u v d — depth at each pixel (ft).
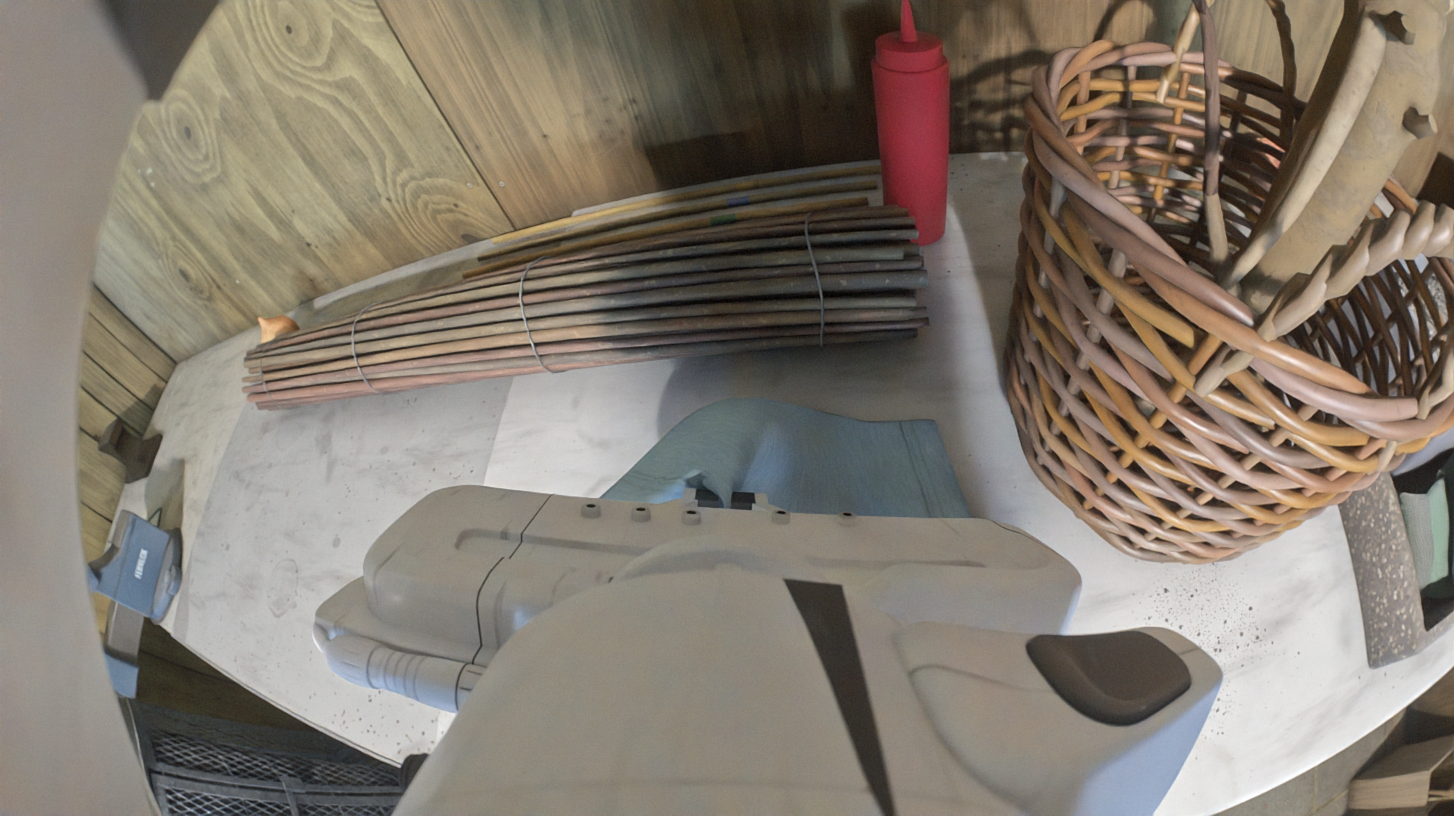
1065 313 0.679
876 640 0.203
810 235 1.070
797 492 0.966
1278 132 1.162
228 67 1.118
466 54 1.329
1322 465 0.395
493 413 1.474
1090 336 0.637
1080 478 0.839
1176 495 0.629
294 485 1.561
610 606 0.212
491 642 0.343
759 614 0.199
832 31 1.298
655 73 1.441
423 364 1.347
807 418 1.108
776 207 1.592
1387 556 0.513
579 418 1.360
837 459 1.081
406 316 1.328
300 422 1.747
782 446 0.915
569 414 1.376
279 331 1.921
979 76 1.357
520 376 1.498
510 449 1.361
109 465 2.106
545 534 0.455
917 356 1.227
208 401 2.222
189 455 2.001
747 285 1.087
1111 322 0.578
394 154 1.630
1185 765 0.612
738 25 1.300
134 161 1.288
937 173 1.207
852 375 1.241
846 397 1.214
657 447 0.925
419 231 1.973
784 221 1.134
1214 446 0.516
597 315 1.181
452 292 1.336
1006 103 1.421
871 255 1.026
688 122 1.596
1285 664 0.619
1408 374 0.396
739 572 0.235
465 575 0.359
